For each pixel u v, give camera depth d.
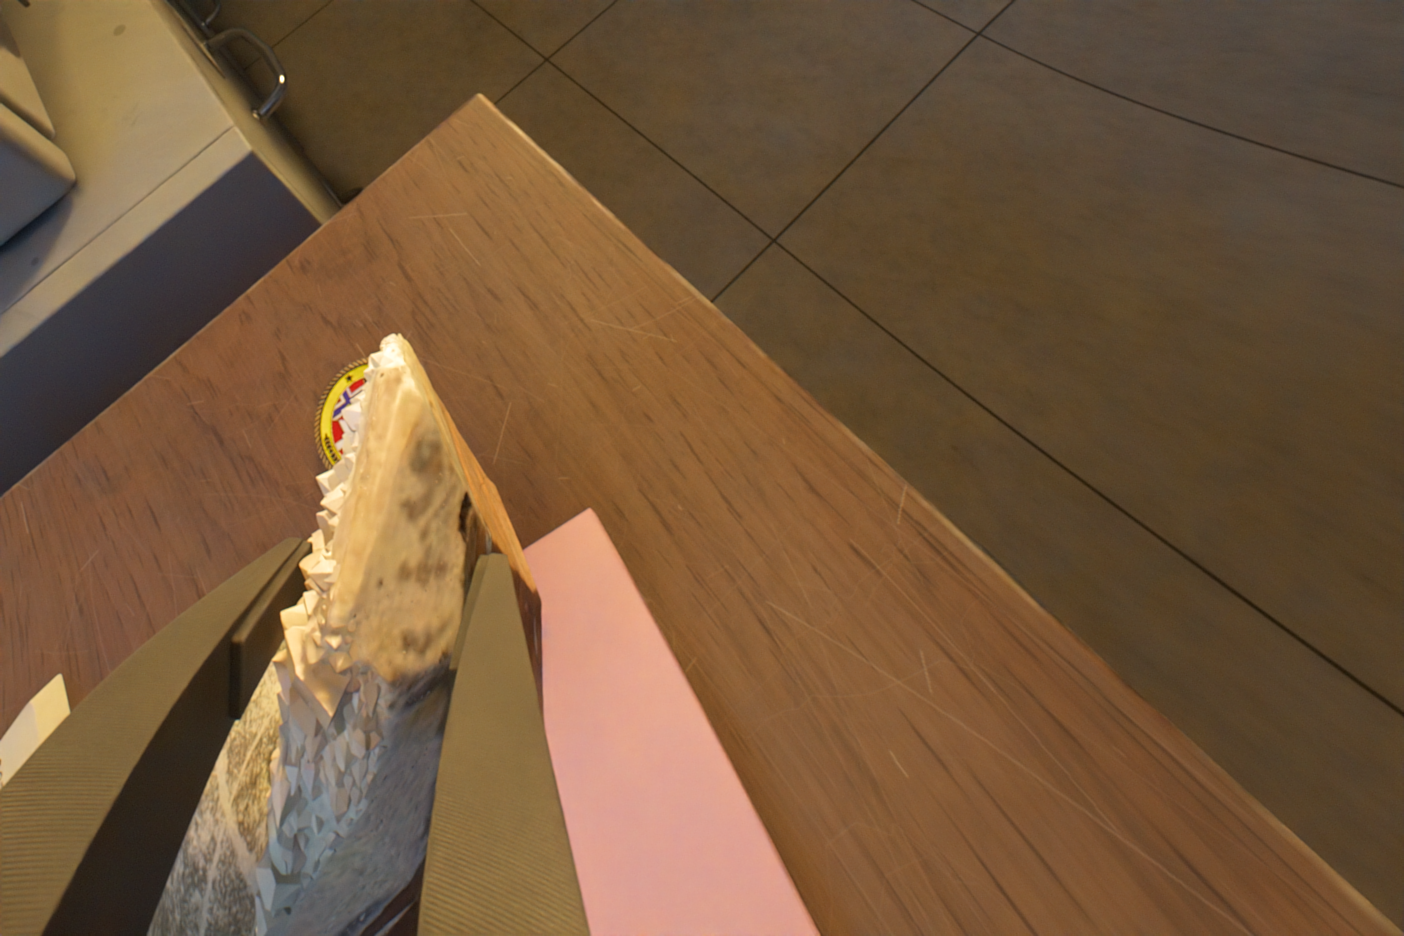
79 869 0.090
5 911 0.088
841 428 0.240
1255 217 0.851
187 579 0.277
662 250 1.002
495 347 0.291
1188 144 0.893
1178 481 0.761
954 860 0.203
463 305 0.304
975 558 0.219
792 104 1.058
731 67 1.122
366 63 1.356
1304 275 0.824
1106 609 0.732
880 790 0.207
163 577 0.280
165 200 0.411
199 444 0.306
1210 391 0.787
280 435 0.298
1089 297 0.832
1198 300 0.820
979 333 0.835
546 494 0.256
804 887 0.204
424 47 1.334
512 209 0.321
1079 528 0.752
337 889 0.133
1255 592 0.733
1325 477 0.760
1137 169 0.888
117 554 0.290
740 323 0.919
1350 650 0.722
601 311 0.286
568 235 0.307
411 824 0.136
